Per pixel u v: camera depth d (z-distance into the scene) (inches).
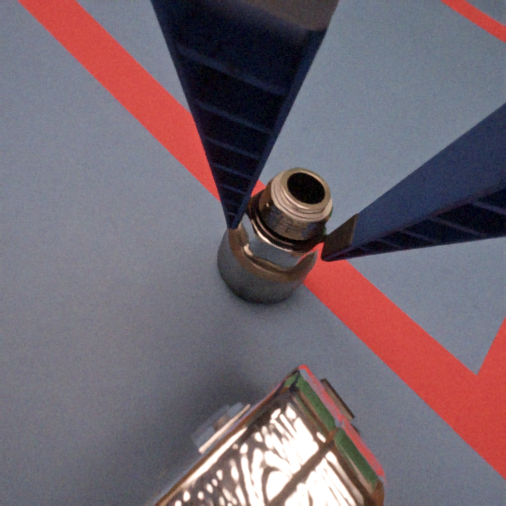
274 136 3.25
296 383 3.85
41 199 7.63
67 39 10.30
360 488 3.51
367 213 5.39
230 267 7.24
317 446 3.56
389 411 7.31
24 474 5.43
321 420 3.73
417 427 7.31
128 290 7.09
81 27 10.72
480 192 3.22
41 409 5.82
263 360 7.10
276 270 6.86
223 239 7.55
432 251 10.00
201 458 3.39
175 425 6.14
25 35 9.92
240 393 6.67
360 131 12.06
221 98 3.16
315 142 11.16
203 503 3.22
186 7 2.65
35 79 9.26
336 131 11.72
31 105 8.82
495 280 10.02
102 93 9.68
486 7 19.84
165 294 7.25
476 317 9.18
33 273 6.82
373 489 3.56
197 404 6.39
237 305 7.55
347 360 7.61
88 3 11.35
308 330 7.71
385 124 12.63
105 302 6.86
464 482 7.05
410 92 14.09
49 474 5.48
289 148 10.69
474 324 9.04
